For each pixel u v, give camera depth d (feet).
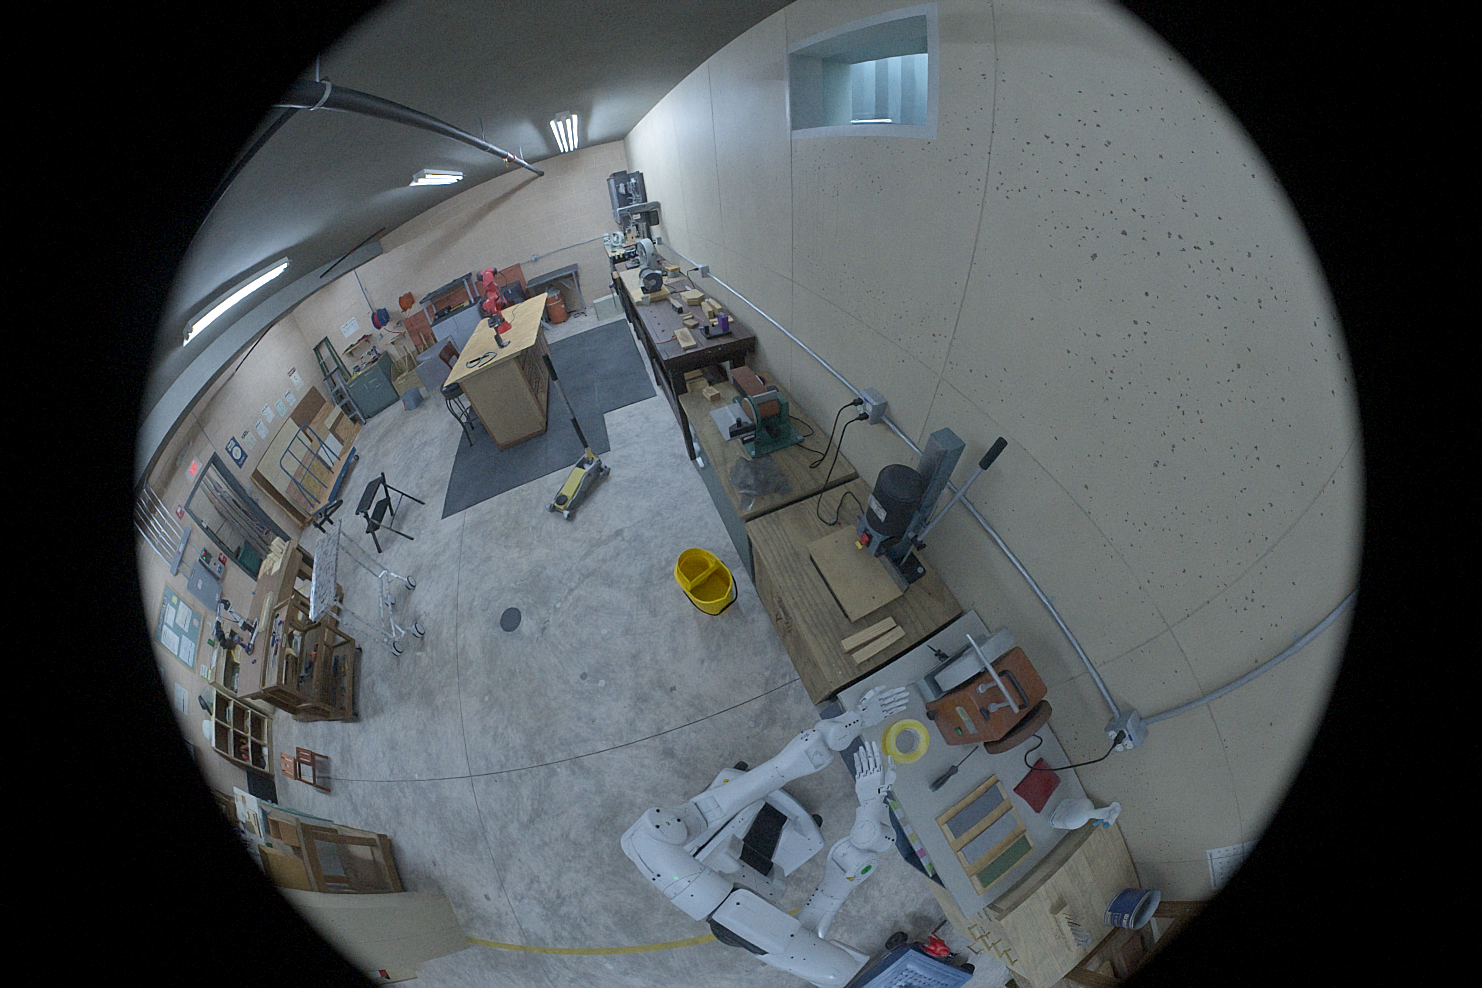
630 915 3.009
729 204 5.690
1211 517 0.973
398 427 12.557
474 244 12.523
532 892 2.987
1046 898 1.109
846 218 3.290
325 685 4.422
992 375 2.553
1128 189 0.760
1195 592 1.107
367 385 12.624
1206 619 0.991
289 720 3.352
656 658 6.201
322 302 8.576
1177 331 0.934
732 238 6.255
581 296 17.378
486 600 6.947
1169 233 0.676
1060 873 1.257
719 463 5.619
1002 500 2.904
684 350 6.822
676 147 6.695
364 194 2.979
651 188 10.555
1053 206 1.324
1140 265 0.984
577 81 3.220
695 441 7.369
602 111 5.874
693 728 5.368
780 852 3.177
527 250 14.311
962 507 3.478
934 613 3.873
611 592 7.098
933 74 1.297
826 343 4.870
